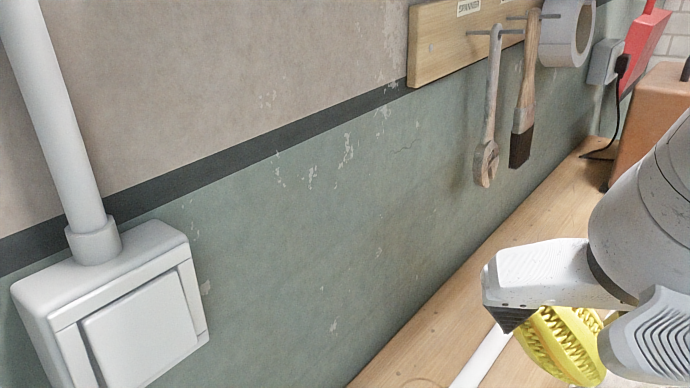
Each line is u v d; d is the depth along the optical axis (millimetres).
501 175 880
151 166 321
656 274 233
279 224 437
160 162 325
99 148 291
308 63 409
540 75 894
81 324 270
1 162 254
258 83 372
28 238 274
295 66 398
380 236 590
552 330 397
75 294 263
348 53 447
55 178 261
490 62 569
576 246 300
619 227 242
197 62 326
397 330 707
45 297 259
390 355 662
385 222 590
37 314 252
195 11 315
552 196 1038
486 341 631
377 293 625
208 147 352
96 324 268
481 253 864
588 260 292
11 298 276
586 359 400
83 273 276
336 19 421
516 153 706
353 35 445
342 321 574
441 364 646
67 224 288
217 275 394
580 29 775
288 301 480
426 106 590
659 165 214
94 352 272
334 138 465
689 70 912
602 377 417
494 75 578
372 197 550
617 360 224
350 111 473
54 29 256
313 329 530
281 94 395
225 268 399
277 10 367
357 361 634
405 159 586
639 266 238
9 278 272
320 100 434
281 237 444
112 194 305
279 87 391
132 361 289
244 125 373
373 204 556
